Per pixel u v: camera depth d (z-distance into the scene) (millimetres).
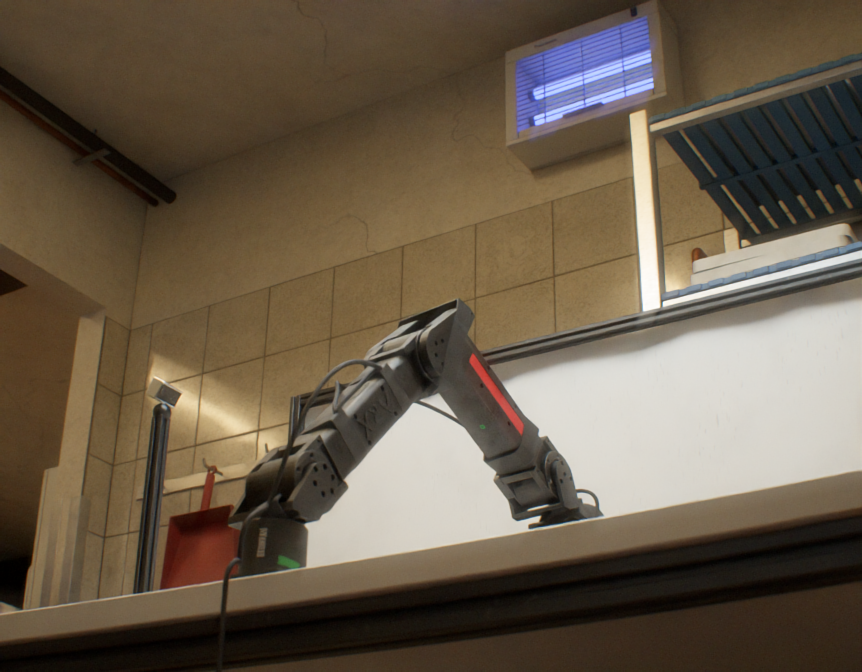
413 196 3466
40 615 1313
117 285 3852
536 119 3181
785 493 970
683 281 2930
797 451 1866
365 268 3454
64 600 3416
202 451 3507
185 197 3961
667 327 2058
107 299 3803
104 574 3524
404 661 1328
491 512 2090
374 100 3675
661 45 3063
